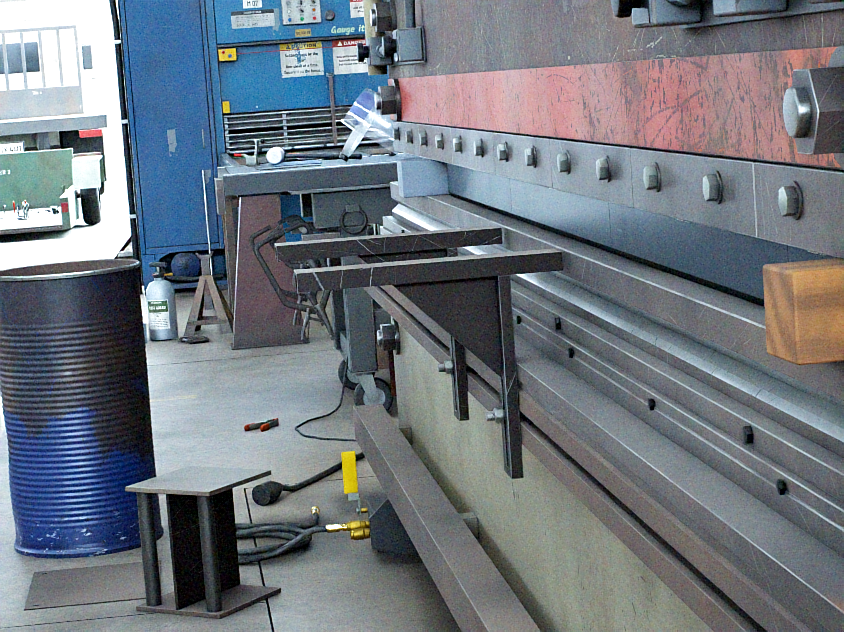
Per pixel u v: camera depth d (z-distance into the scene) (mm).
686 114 2484
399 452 5139
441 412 4857
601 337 2925
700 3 2361
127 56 12572
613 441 2543
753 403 2244
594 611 3136
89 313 5514
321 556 5379
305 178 7362
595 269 3040
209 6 12630
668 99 2567
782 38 2085
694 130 2453
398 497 4798
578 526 3210
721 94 2319
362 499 6076
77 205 20378
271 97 12777
